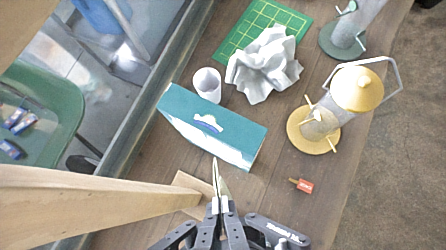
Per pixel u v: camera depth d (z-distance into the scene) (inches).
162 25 37.68
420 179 46.60
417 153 47.94
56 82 34.43
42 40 63.72
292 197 25.36
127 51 36.89
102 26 35.81
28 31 4.66
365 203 46.22
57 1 4.92
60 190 5.19
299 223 24.62
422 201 45.56
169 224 25.66
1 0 4.28
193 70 30.52
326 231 24.20
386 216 45.28
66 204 5.54
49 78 34.47
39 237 5.17
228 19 32.17
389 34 29.62
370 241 44.36
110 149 28.61
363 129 26.68
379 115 50.67
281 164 26.38
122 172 26.32
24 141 41.55
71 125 32.86
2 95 44.46
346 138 26.57
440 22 55.26
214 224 7.59
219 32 31.73
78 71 60.04
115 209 8.01
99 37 38.11
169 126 28.71
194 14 30.56
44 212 4.99
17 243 4.77
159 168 27.40
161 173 27.23
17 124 42.29
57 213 5.37
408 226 44.60
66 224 5.82
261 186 25.92
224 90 29.40
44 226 5.16
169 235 7.30
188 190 20.94
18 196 4.28
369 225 45.10
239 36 31.19
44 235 5.28
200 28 30.57
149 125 27.84
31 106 43.38
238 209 25.48
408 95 51.32
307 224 24.53
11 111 43.41
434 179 46.47
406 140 48.79
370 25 30.19
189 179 26.07
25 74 37.13
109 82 58.36
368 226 45.07
